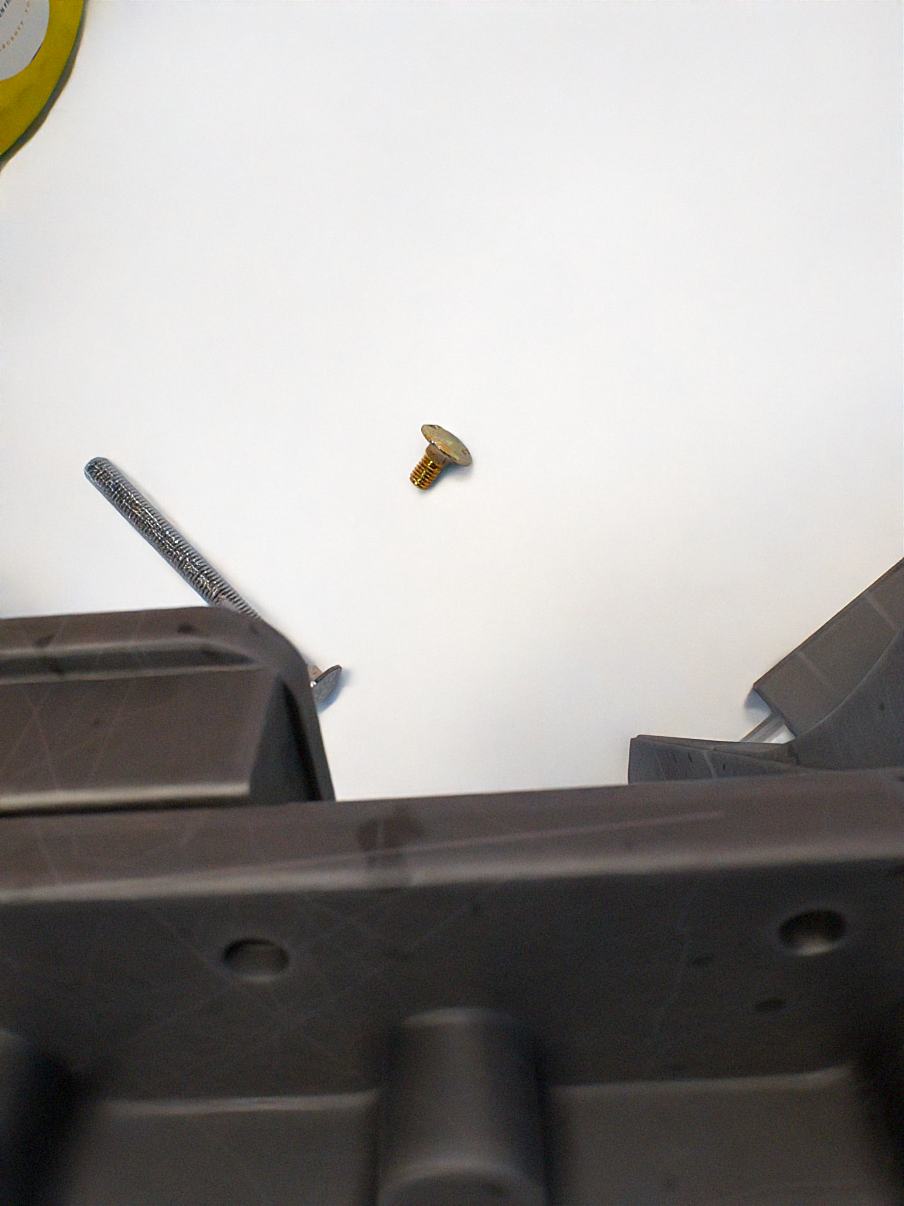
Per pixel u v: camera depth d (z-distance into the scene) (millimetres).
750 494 270
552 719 274
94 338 292
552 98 280
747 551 270
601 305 276
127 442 290
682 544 272
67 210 295
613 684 273
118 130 294
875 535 266
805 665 242
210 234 289
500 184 281
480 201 281
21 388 294
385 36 286
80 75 296
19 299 295
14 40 268
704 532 271
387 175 284
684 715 270
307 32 288
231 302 288
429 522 280
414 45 285
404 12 285
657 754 133
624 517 274
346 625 281
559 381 277
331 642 281
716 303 273
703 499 272
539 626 275
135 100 294
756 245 272
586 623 274
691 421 273
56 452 292
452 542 279
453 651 278
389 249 283
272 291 287
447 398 280
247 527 285
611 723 272
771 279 271
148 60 294
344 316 284
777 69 273
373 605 281
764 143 273
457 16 284
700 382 273
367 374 283
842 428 268
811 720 241
